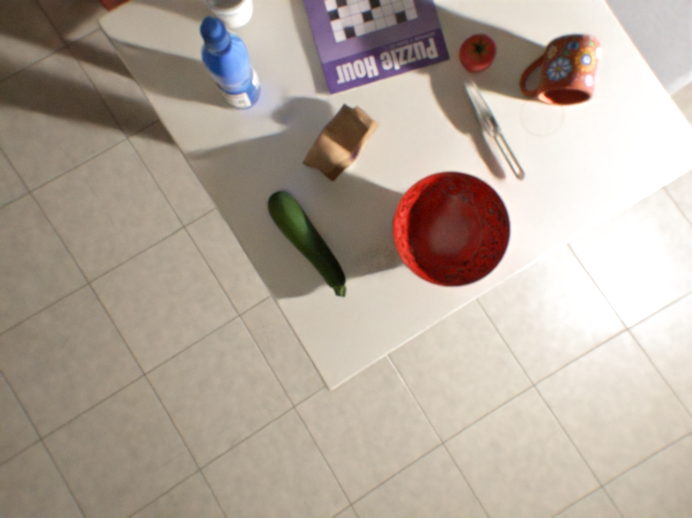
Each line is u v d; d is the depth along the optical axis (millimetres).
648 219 1730
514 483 1674
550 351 1701
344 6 1000
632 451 1683
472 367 1696
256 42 1001
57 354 1691
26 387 1685
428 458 1677
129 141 1737
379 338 966
